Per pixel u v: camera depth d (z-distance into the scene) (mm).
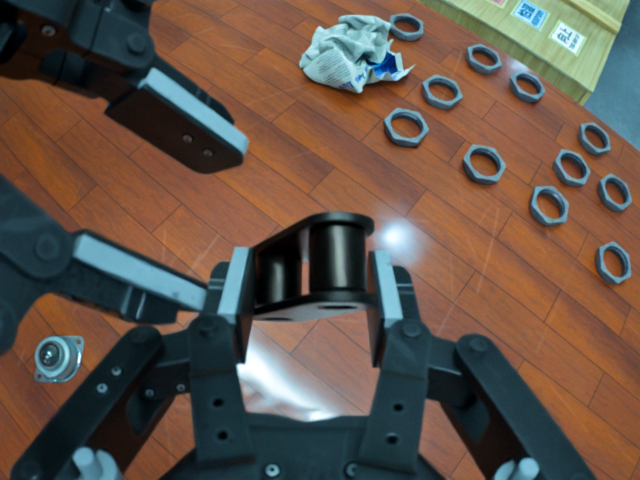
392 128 582
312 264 140
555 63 925
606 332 484
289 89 597
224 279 153
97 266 92
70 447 91
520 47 954
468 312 485
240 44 630
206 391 103
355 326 471
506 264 512
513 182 562
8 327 75
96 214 503
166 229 501
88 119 559
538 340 476
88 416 99
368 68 570
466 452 422
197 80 595
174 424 416
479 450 115
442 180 554
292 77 607
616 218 554
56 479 84
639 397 451
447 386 126
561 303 496
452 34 675
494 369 116
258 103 584
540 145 593
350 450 97
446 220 531
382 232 518
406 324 128
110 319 454
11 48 94
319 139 566
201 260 489
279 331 463
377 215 527
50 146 538
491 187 555
